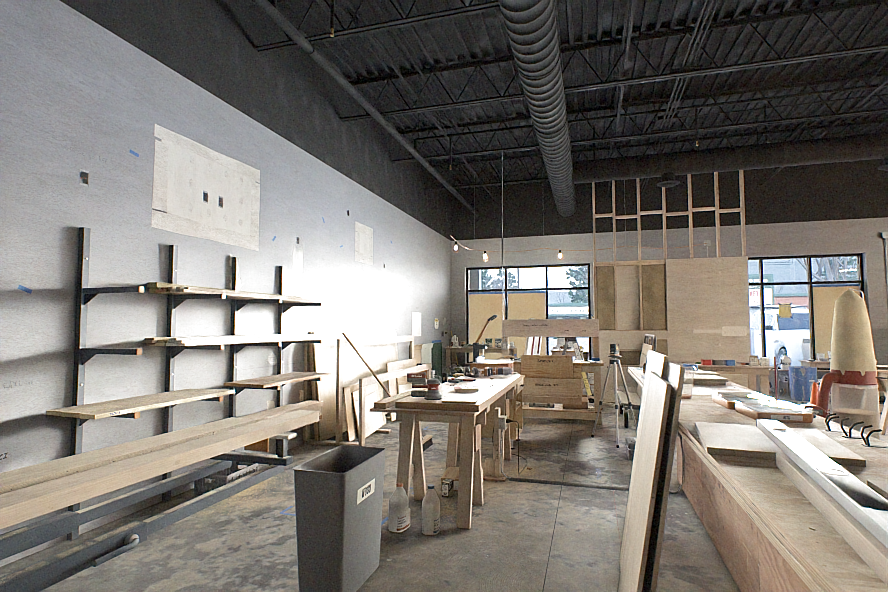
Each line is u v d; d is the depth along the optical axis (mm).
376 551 2648
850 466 1254
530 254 11022
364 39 5580
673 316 8197
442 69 6145
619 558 2771
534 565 2691
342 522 2283
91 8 3243
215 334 4262
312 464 2522
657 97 7050
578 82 6612
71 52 3111
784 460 1183
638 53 5844
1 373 2711
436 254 10473
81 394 3088
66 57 3081
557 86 4887
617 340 8426
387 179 7984
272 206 5064
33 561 2750
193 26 4085
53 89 3002
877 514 771
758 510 972
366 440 5667
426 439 5280
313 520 2317
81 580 2542
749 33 5514
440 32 5419
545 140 6136
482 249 11341
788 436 1317
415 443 3624
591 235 10670
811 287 9578
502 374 4877
